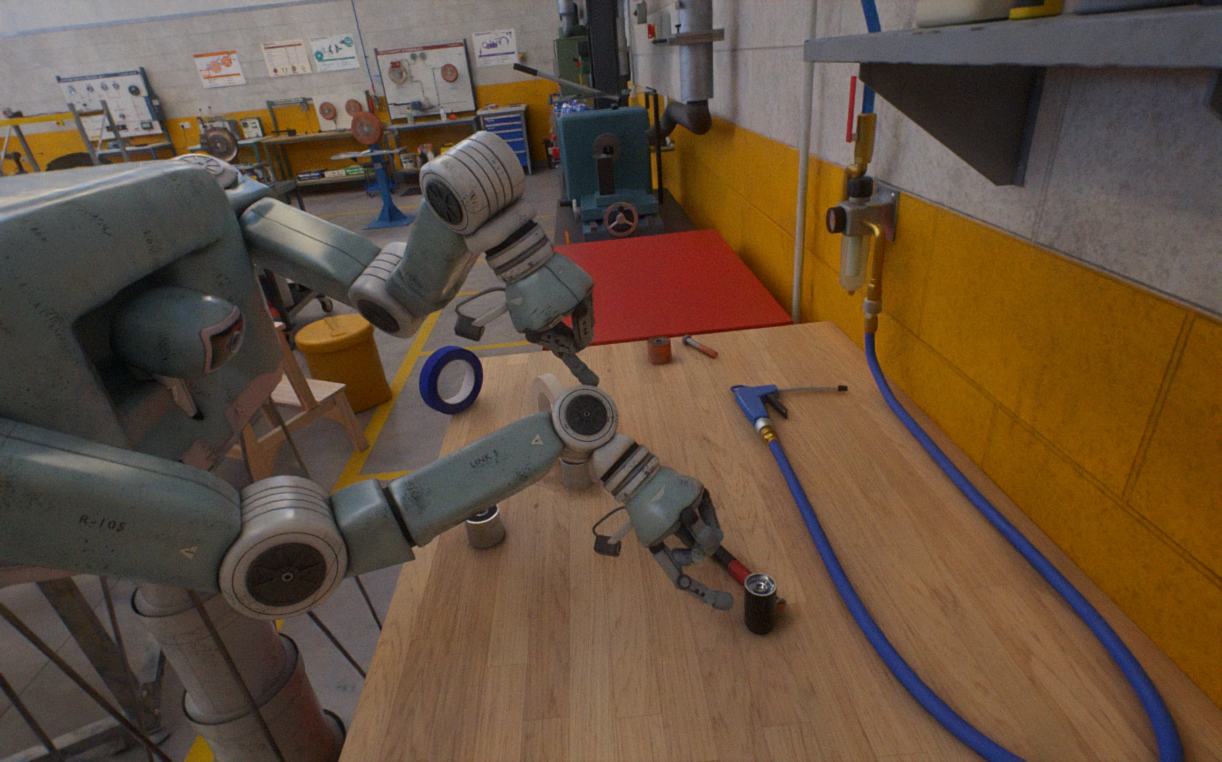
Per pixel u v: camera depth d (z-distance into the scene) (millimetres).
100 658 1440
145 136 9145
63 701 1732
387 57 8711
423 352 3658
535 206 7041
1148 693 526
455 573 749
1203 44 261
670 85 3124
